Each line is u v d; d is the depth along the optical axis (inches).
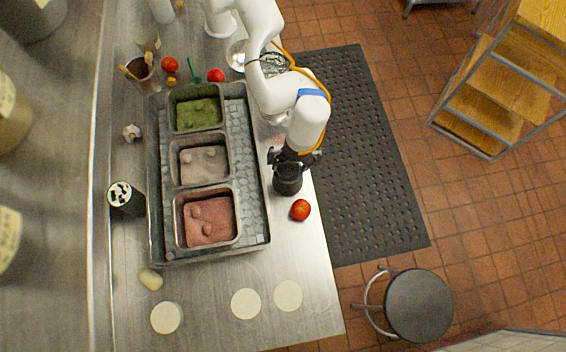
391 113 83.19
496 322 64.93
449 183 76.45
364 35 92.60
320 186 75.23
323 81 85.93
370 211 73.25
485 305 66.27
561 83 88.65
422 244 70.82
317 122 25.13
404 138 80.62
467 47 92.13
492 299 66.72
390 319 48.54
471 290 67.46
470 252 70.50
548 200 75.15
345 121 81.97
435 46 91.82
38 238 12.39
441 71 88.52
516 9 47.39
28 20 15.25
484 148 77.22
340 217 73.07
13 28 15.26
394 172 77.26
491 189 76.03
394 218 72.74
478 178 77.03
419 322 48.30
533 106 63.13
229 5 26.39
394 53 90.41
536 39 48.25
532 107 63.03
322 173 76.41
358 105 83.75
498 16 64.81
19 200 12.21
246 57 25.88
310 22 94.04
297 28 93.09
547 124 58.66
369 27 93.79
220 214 34.85
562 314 65.12
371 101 83.90
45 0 15.30
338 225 71.97
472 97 73.69
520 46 51.08
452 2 99.02
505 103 63.16
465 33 94.18
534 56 50.79
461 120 79.95
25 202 12.69
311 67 87.54
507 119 71.76
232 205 34.86
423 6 97.78
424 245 70.82
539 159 79.22
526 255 70.21
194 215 33.89
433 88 86.33
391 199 74.35
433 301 49.44
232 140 40.36
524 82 65.31
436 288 50.21
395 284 50.46
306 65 87.75
